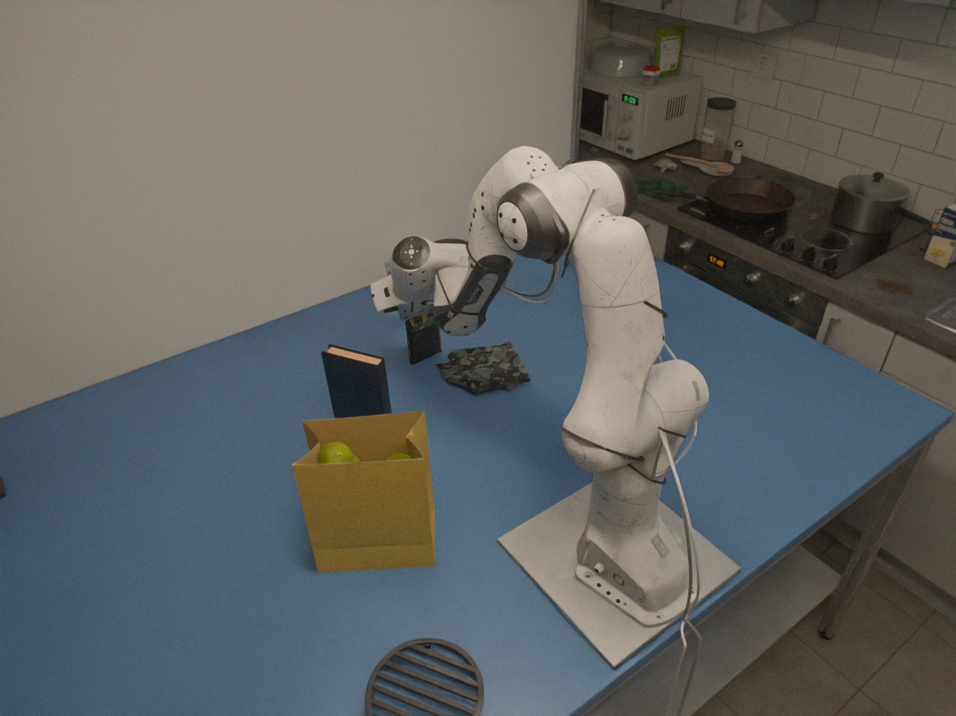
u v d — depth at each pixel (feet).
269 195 5.697
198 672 3.658
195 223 5.455
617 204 3.262
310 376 5.624
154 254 5.386
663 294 6.470
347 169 5.992
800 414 5.126
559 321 6.160
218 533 4.383
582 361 5.695
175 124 5.023
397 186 6.368
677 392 3.388
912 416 5.080
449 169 6.612
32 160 4.618
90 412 5.337
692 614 3.856
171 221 5.340
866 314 6.196
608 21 9.830
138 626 3.879
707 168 8.559
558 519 4.355
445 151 6.487
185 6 4.701
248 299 6.044
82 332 5.354
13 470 4.864
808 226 7.295
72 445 5.051
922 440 4.925
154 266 5.431
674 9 7.766
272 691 3.567
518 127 6.848
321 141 5.732
